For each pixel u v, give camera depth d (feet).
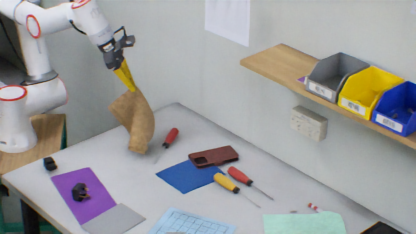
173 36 9.726
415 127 6.876
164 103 10.344
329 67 7.612
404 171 7.741
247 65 7.971
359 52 7.657
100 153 9.047
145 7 9.949
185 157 9.007
